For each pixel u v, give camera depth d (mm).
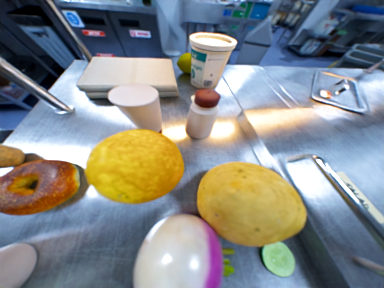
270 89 376
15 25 1404
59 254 134
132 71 300
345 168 192
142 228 153
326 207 155
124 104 131
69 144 212
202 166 209
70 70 348
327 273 132
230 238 113
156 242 96
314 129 239
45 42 1215
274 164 187
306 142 217
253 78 409
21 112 1323
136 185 101
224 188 96
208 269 83
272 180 117
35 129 225
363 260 122
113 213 160
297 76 446
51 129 227
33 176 159
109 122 248
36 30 1108
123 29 1145
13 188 151
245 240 106
